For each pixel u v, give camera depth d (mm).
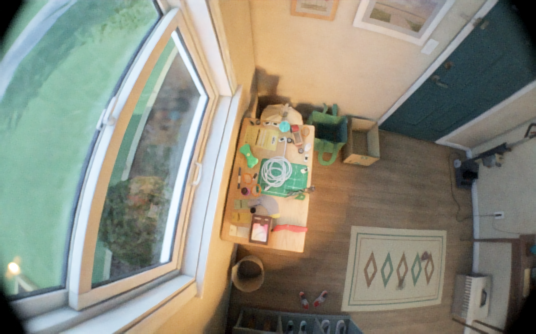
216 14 551
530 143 1057
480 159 1574
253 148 1211
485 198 1597
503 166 1387
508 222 1230
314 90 1646
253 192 1133
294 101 1858
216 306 1138
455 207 1779
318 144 1886
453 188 1846
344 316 1493
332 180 1907
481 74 935
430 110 1515
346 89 1548
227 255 1366
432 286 1537
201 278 727
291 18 1009
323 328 1381
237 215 1095
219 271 1155
